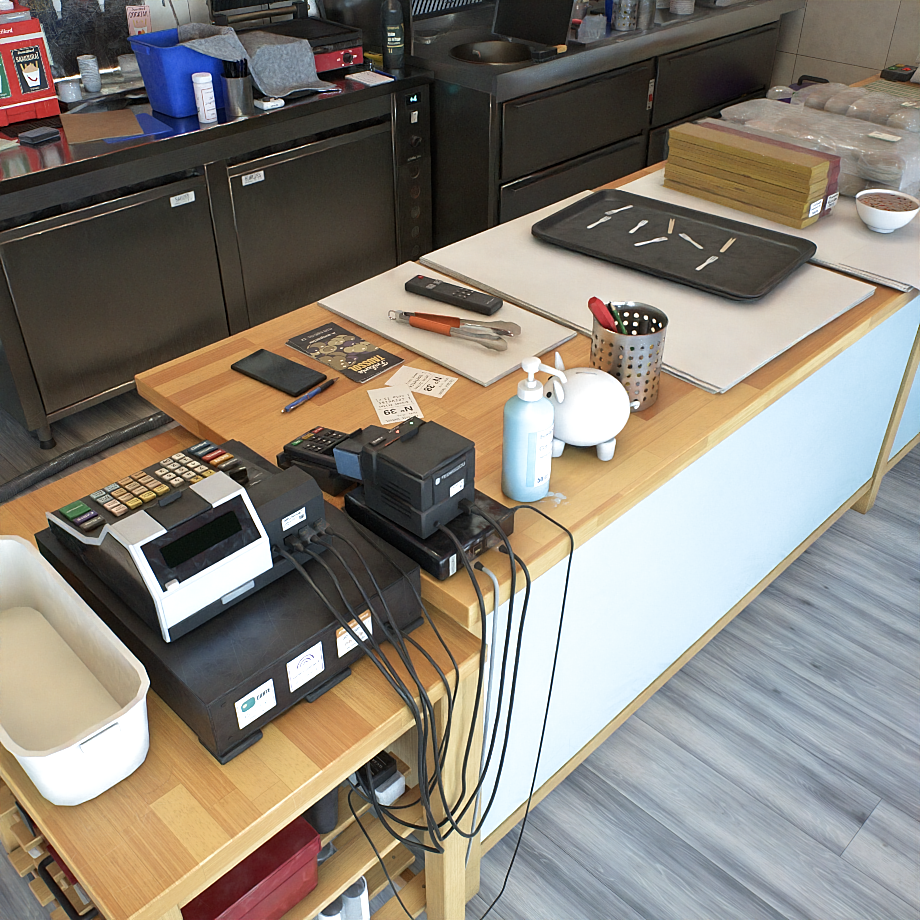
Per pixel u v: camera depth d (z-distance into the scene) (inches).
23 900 73.32
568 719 73.86
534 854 76.55
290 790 43.85
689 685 90.66
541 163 146.05
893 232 86.94
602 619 70.62
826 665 92.73
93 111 121.31
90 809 43.02
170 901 40.37
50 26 124.28
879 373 94.49
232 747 45.14
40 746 45.63
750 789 81.47
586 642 70.25
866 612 98.56
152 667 46.22
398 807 58.04
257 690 44.70
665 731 86.34
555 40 142.60
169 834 42.03
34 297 110.13
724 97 175.70
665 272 77.57
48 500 61.05
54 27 124.67
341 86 131.09
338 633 47.42
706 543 79.56
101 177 109.83
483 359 68.62
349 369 67.95
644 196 91.01
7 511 60.14
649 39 151.52
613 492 56.75
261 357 68.76
